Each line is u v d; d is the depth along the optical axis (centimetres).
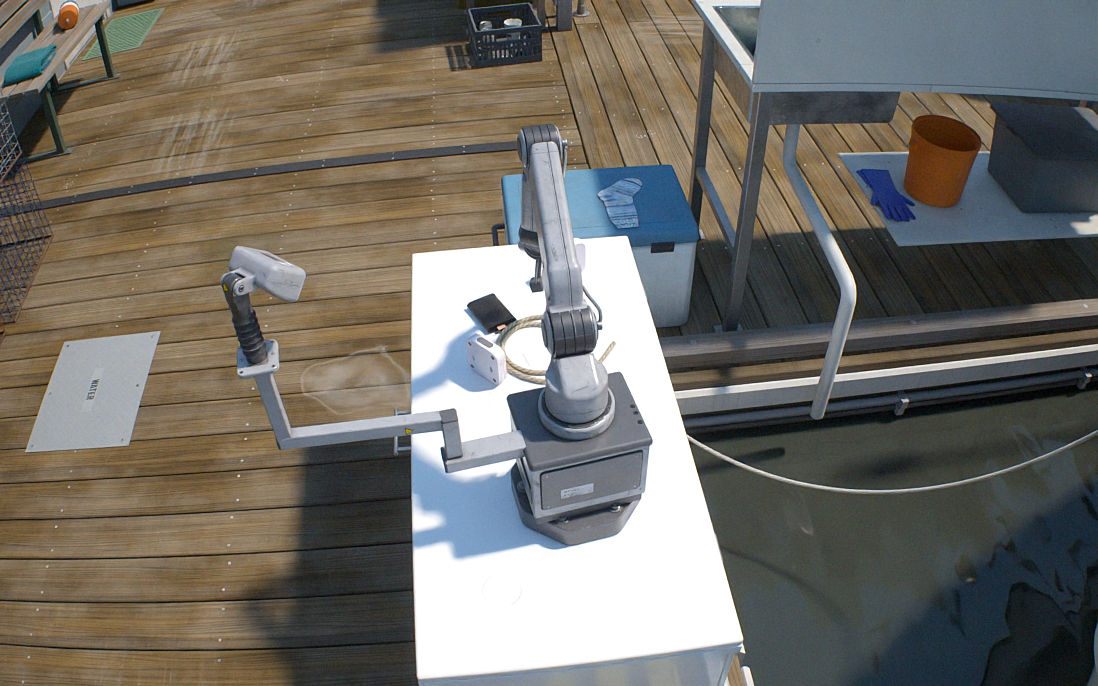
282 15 485.4
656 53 429.3
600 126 372.4
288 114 388.3
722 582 142.4
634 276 201.4
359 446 242.4
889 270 299.5
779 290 291.2
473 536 149.8
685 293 268.0
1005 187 280.0
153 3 528.5
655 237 251.4
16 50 385.9
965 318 270.2
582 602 140.1
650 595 140.9
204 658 192.1
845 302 229.9
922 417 307.2
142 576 208.3
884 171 285.4
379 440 244.1
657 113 381.3
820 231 242.6
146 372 263.6
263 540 218.4
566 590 141.8
